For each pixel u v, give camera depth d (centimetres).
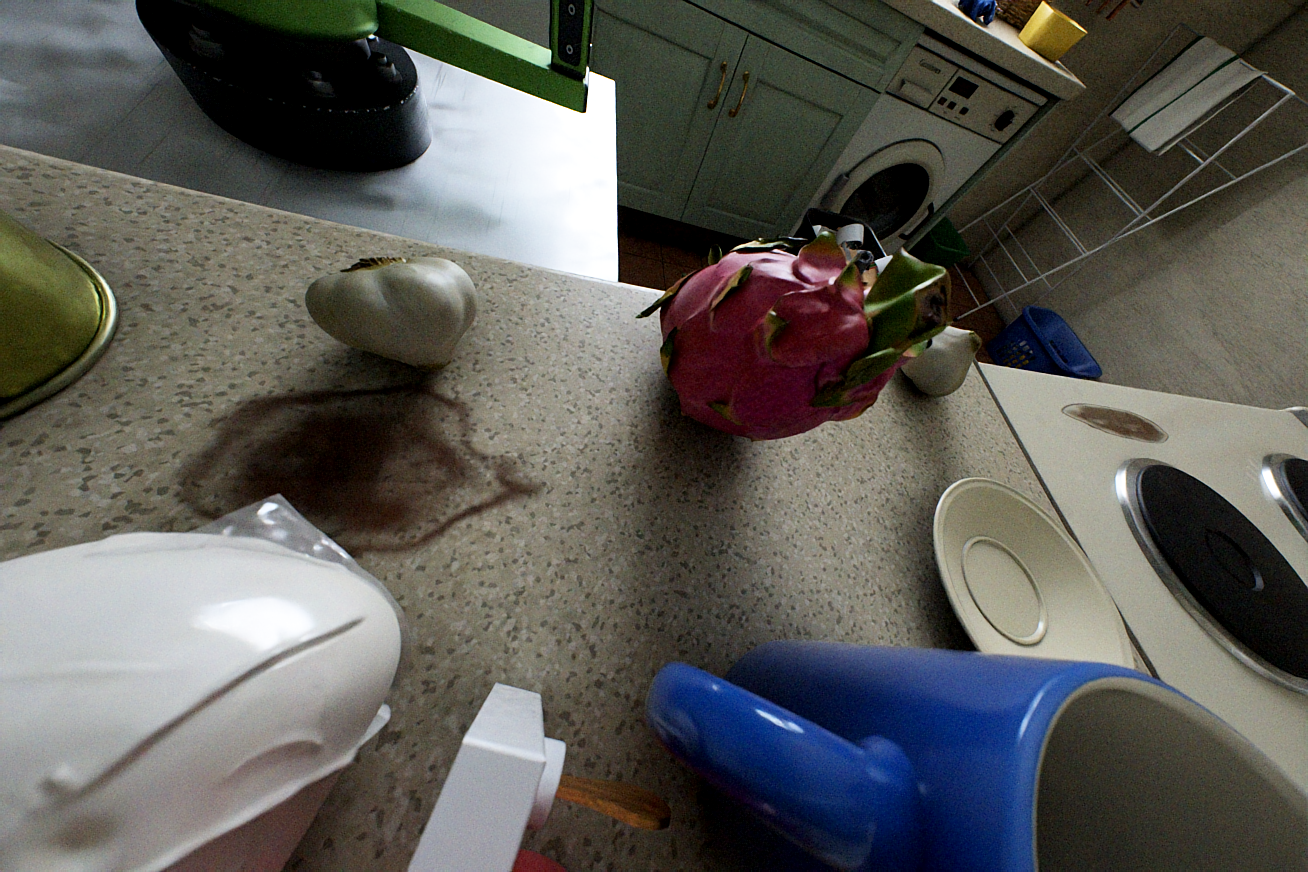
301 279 14.6
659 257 162.6
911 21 106.7
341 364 13.7
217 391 12.1
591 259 38.2
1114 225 201.1
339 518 11.6
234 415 11.9
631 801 8.4
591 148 46.6
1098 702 7.5
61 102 27.7
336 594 7.8
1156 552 25.4
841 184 144.4
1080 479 27.3
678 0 98.6
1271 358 158.3
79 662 5.5
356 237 16.1
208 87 28.0
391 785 9.6
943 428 23.7
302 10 26.4
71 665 5.4
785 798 5.1
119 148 27.5
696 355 12.0
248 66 28.7
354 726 7.6
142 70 30.8
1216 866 7.3
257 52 28.4
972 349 21.9
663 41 105.6
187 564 6.9
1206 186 176.3
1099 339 202.5
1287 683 23.6
